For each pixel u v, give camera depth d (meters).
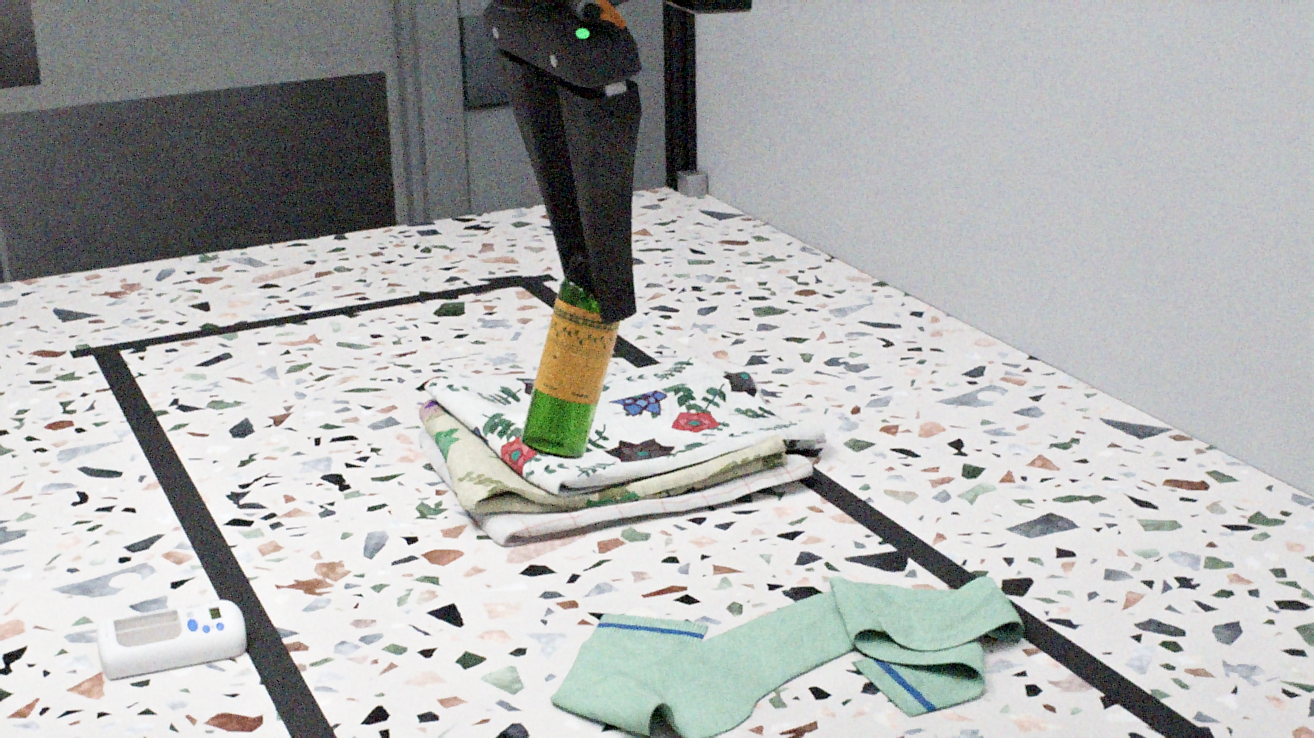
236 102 3.001
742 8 0.817
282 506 1.418
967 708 1.122
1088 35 1.543
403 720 1.122
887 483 1.435
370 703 1.141
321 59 3.044
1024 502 1.398
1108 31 1.519
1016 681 1.150
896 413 1.571
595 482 1.370
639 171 3.301
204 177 3.016
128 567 1.325
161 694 1.156
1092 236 1.584
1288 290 1.382
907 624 1.205
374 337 1.780
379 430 1.558
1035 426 1.537
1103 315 1.589
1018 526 1.359
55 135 2.890
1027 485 1.427
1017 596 1.256
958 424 1.545
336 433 1.554
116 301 1.901
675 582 1.286
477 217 2.172
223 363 1.720
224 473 1.480
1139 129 1.505
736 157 2.162
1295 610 1.229
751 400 1.543
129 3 2.879
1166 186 1.487
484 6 3.073
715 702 1.127
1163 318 1.518
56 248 2.945
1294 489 1.410
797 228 2.057
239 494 1.441
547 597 1.268
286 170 3.074
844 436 1.526
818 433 1.472
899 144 1.837
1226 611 1.230
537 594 1.273
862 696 1.137
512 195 3.204
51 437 1.558
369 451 1.516
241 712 1.134
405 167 3.160
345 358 1.726
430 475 1.468
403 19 3.040
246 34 2.975
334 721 1.122
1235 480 1.428
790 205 2.063
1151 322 1.532
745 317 1.814
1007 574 1.287
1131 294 1.550
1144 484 1.424
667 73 2.224
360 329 1.803
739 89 2.126
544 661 1.186
